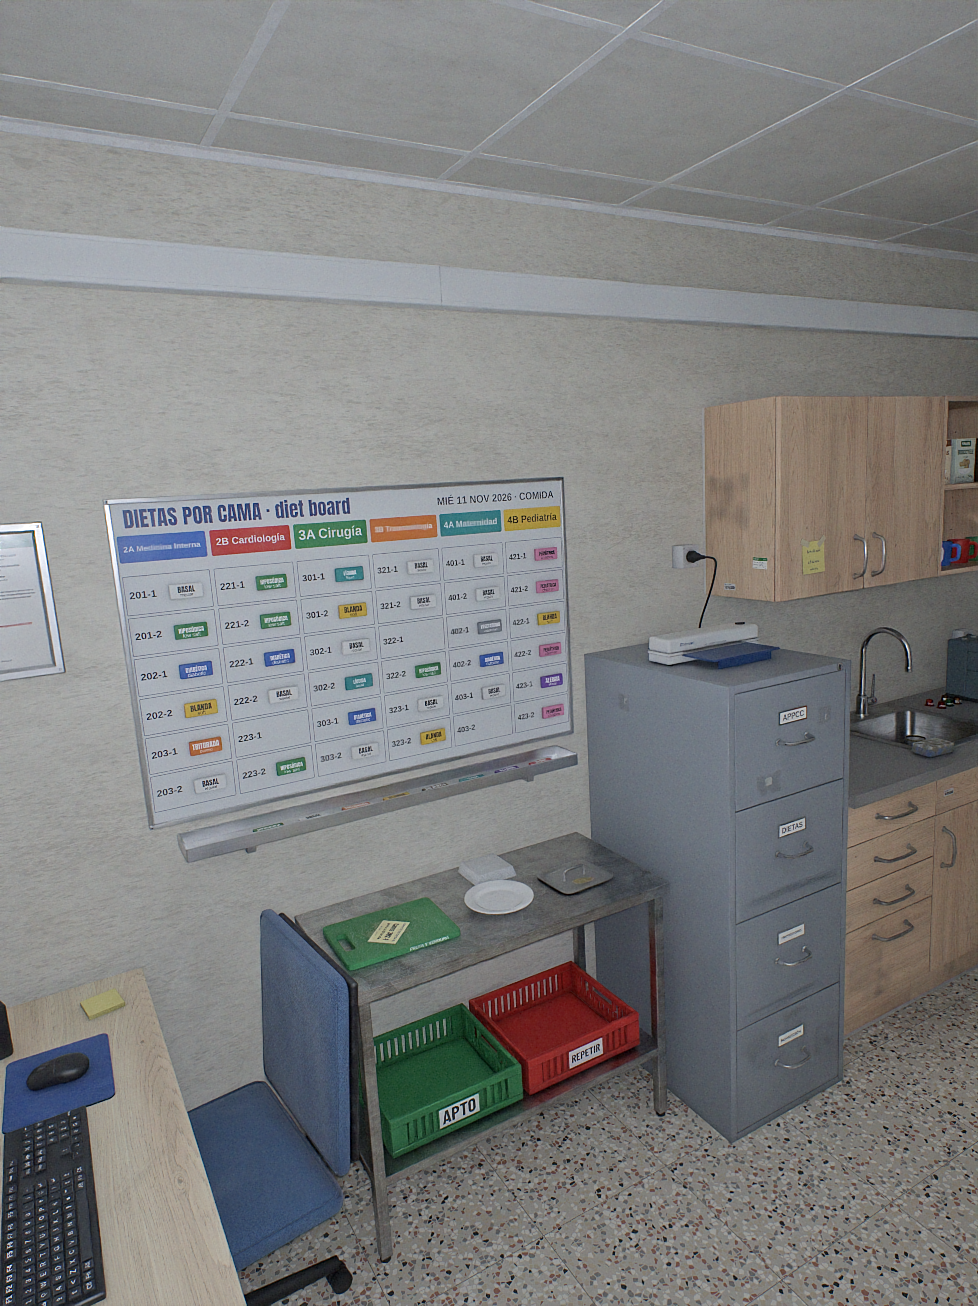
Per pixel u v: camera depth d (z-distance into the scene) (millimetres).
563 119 1909
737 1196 2213
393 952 2058
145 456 1982
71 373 1885
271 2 1403
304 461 2168
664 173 2279
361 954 2055
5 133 1768
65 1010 1923
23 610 1896
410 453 2310
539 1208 2210
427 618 2386
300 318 2116
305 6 1419
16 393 1838
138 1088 1649
